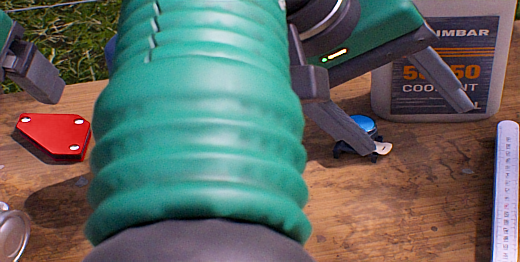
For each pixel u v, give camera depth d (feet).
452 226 3.225
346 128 2.652
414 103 3.463
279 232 1.437
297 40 2.210
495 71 3.363
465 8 3.145
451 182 3.355
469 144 3.473
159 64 1.485
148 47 1.576
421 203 3.297
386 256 3.152
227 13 1.618
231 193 1.364
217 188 1.368
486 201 3.292
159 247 1.301
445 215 3.258
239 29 1.612
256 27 1.627
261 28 1.632
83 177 3.436
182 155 1.390
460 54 3.289
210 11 1.614
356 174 3.397
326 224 3.251
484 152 3.444
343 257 3.156
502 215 3.133
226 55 1.520
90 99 3.705
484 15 3.168
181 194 1.358
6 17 2.447
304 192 1.474
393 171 3.399
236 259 1.293
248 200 1.369
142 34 1.622
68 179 3.432
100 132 1.512
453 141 3.486
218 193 1.360
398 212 3.274
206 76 1.463
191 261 1.284
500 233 3.084
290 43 2.207
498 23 3.186
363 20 2.338
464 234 3.201
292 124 1.511
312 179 3.389
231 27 1.609
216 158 1.391
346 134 2.665
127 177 1.408
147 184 1.392
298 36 2.223
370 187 3.354
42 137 3.512
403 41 2.399
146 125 1.431
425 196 3.317
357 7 2.338
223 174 1.392
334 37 2.307
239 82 1.469
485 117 3.528
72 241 3.243
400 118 3.527
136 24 1.669
